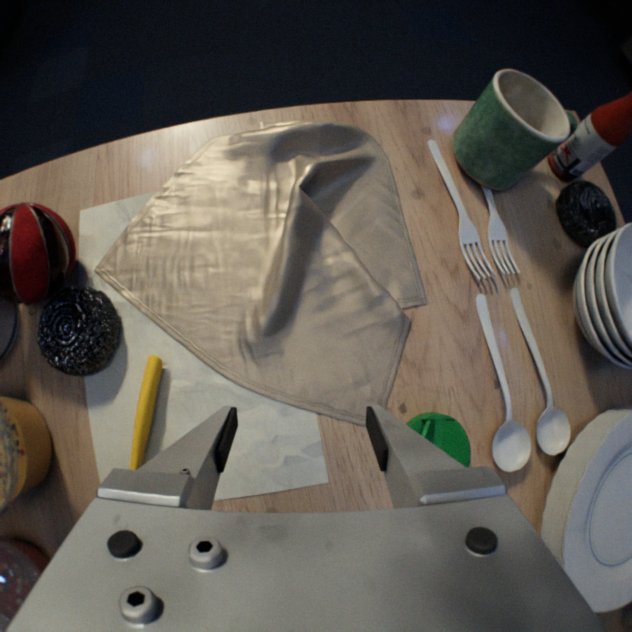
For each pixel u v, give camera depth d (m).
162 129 0.342
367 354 0.312
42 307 0.303
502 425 0.297
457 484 0.079
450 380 0.313
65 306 0.272
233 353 0.305
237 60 1.230
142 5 1.289
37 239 0.235
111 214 0.322
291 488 0.289
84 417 0.288
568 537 0.242
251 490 0.287
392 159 0.349
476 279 0.332
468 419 0.308
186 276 0.314
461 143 0.323
